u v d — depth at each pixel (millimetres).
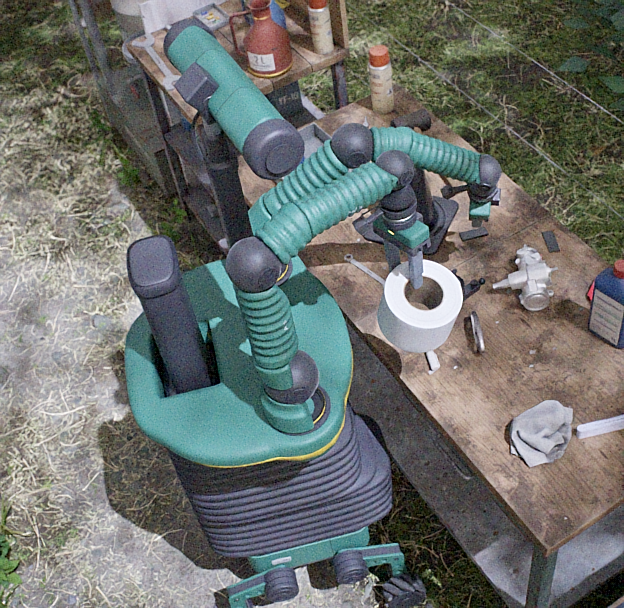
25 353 3473
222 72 1518
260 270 1545
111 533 2948
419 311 1809
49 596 2827
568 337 2201
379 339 2258
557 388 2112
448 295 1833
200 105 1514
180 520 2954
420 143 1926
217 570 2830
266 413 1848
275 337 1659
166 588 2808
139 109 3872
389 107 2795
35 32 4930
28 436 3226
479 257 2394
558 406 2048
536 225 2445
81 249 3801
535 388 2119
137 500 3017
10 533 2980
